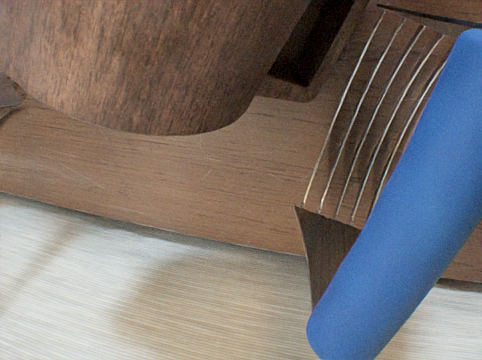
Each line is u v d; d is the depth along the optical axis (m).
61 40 0.101
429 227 0.088
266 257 0.282
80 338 0.203
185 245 0.289
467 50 0.077
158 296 0.240
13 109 0.262
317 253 0.176
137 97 0.111
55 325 0.208
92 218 0.310
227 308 0.235
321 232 0.193
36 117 0.264
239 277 0.261
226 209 0.263
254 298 0.244
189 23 0.099
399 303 0.099
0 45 0.116
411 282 0.095
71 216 0.309
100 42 0.100
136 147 0.256
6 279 0.236
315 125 0.221
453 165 0.082
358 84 0.204
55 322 0.210
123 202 0.282
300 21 0.195
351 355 0.111
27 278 0.240
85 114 0.113
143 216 0.283
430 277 0.095
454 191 0.083
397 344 0.212
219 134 0.237
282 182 0.243
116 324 0.216
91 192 0.285
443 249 0.090
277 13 0.111
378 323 0.104
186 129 0.126
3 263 0.249
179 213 0.274
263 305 0.239
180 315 0.227
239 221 0.265
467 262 0.240
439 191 0.085
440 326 0.224
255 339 0.214
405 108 0.204
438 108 0.085
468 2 0.170
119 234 0.294
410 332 0.220
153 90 0.111
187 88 0.114
